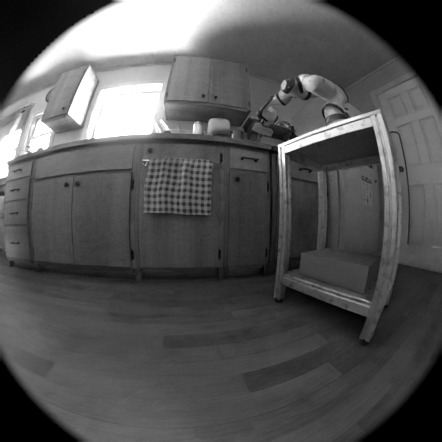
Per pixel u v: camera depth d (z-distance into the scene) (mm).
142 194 868
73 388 169
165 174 818
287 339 445
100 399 176
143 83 1275
